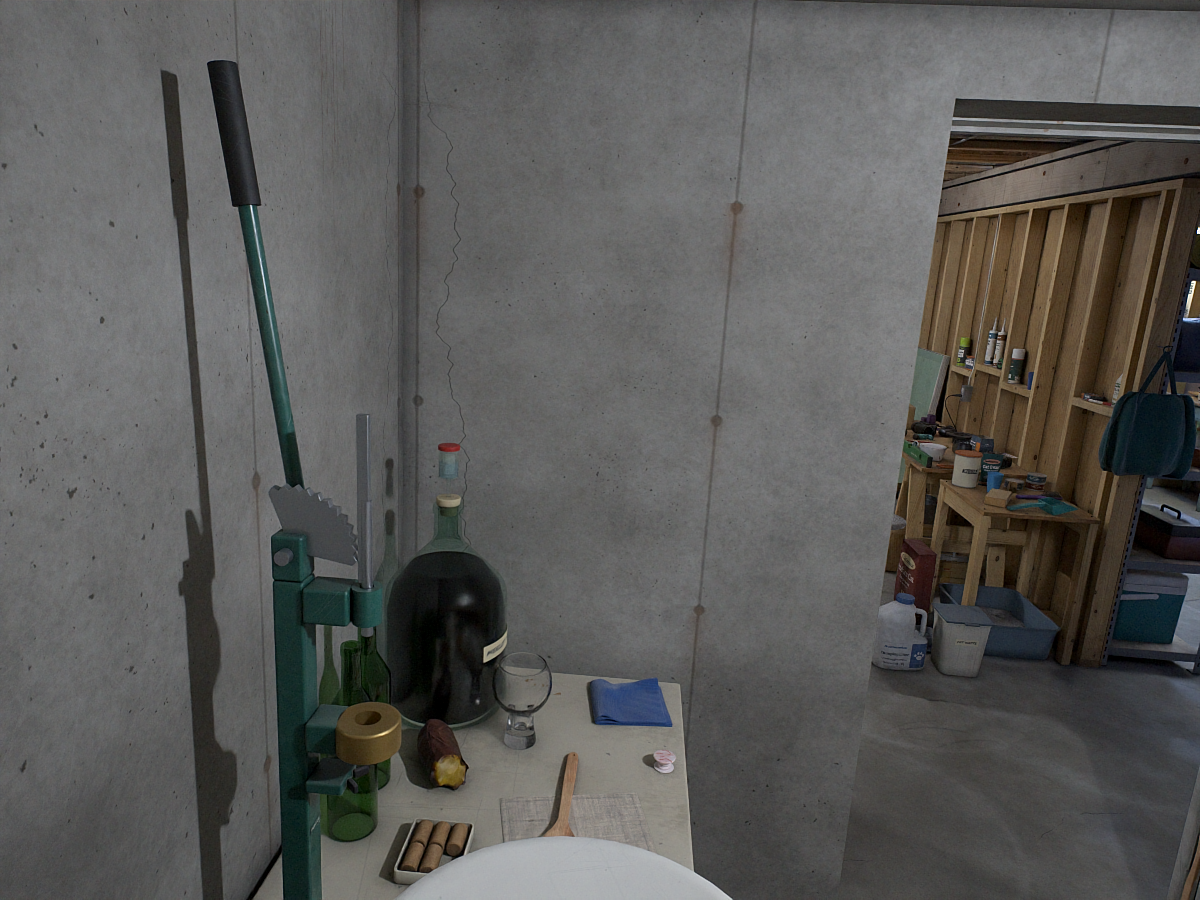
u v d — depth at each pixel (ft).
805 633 5.626
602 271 5.173
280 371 2.749
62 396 2.248
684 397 5.317
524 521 5.596
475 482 5.559
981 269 17.893
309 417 3.931
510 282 5.233
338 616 2.777
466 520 5.627
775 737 5.823
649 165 5.007
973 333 18.074
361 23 4.260
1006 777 9.634
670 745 4.870
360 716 2.967
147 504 2.673
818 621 5.598
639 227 5.095
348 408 4.449
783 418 5.299
